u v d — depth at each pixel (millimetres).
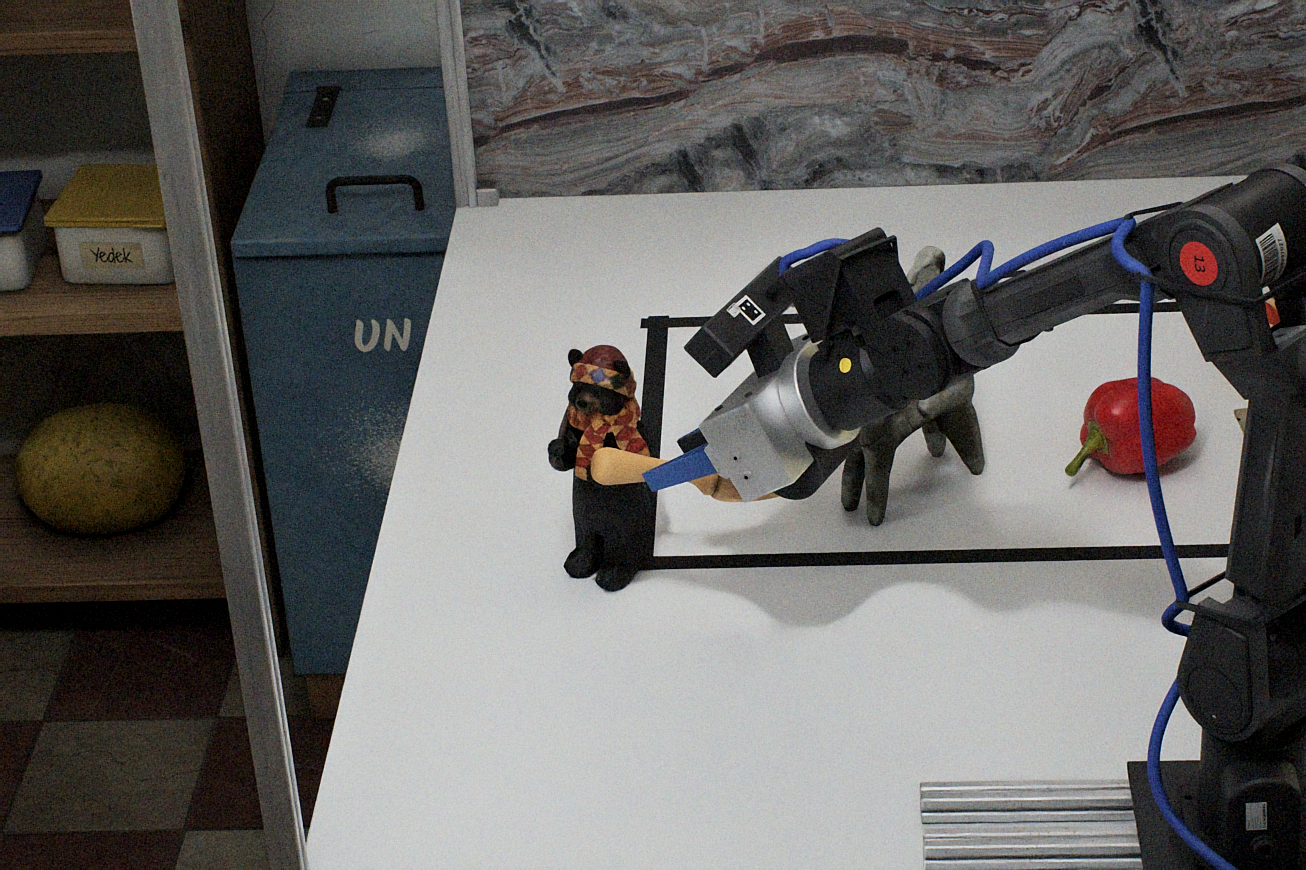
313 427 2967
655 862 1816
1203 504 2143
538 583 2103
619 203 2650
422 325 2897
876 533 2135
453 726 1955
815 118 2616
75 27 2882
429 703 1980
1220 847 1736
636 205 2644
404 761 1924
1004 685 1959
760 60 2589
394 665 2023
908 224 2577
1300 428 1583
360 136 3045
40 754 3154
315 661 3124
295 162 2998
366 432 2967
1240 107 2589
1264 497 1616
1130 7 2544
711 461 1904
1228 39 2555
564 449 2047
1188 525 2119
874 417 1871
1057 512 2145
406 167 2971
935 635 2015
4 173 3169
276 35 3193
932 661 1988
